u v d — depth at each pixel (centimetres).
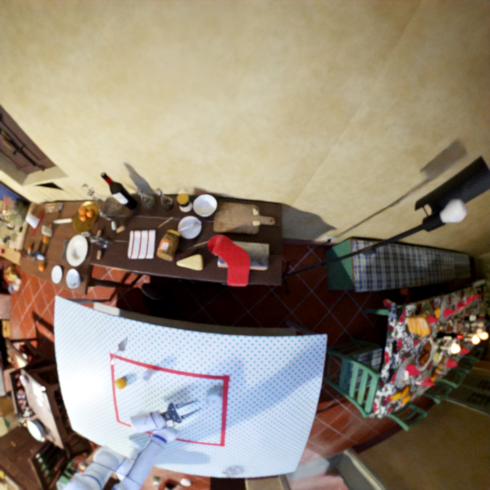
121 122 46.5
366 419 119.3
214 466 56.8
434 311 91.7
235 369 83.2
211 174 78.5
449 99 15.5
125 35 17.4
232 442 66.6
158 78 33.2
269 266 87.2
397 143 43.4
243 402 77.1
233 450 64.0
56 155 53.8
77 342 77.1
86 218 94.8
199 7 14.7
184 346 85.2
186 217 90.1
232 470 55.1
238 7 15.2
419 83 18.5
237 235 90.7
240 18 18.2
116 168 71.9
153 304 144.6
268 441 67.4
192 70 32.2
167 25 18.2
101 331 82.2
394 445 66.2
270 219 92.7
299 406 76.7
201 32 21.6
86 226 95.2
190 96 40.4
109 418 62.0
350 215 104.8
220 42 24.7
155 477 73.6
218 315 157.1
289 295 166.0
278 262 88.0
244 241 90.0
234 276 82.0
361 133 45.3
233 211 92.6
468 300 89.5
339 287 148.0
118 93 35.0
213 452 62.4
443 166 41.2
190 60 29.2
